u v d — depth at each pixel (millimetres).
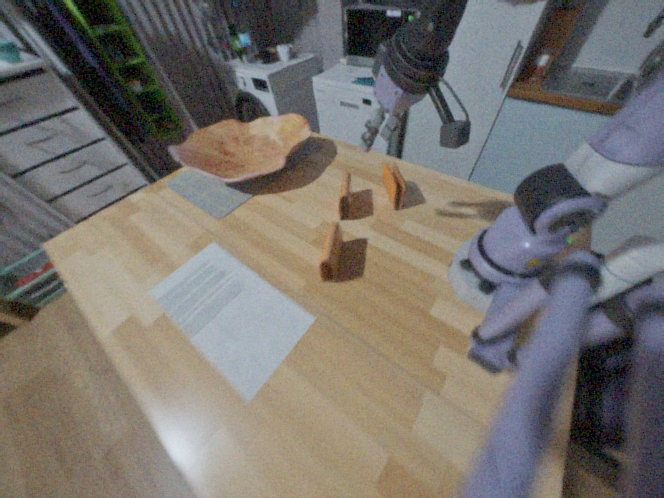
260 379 368
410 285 458
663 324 119
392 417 330
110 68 1242
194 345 407
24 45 1194
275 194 659
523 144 1200
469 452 302
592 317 176
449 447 306
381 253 511
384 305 436
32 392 1185
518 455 77
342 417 332
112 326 436
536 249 304
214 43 1824
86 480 963
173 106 1520
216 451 315
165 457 1001
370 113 1411
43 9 962
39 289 1509
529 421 84
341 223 574
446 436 313
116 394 1163
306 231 563
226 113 2210
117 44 1295
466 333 396
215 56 1921
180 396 358
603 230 1240
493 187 1442
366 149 361
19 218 1452
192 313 445
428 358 375
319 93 1531
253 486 292
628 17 1026
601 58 1150
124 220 624
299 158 765
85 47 1071
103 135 1237
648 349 113
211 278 492
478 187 631
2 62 1002
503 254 339
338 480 292
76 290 490
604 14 1059
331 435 320
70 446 1038
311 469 299
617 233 1210
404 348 387
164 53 1658
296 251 527
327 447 312
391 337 399
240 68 1708
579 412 391
